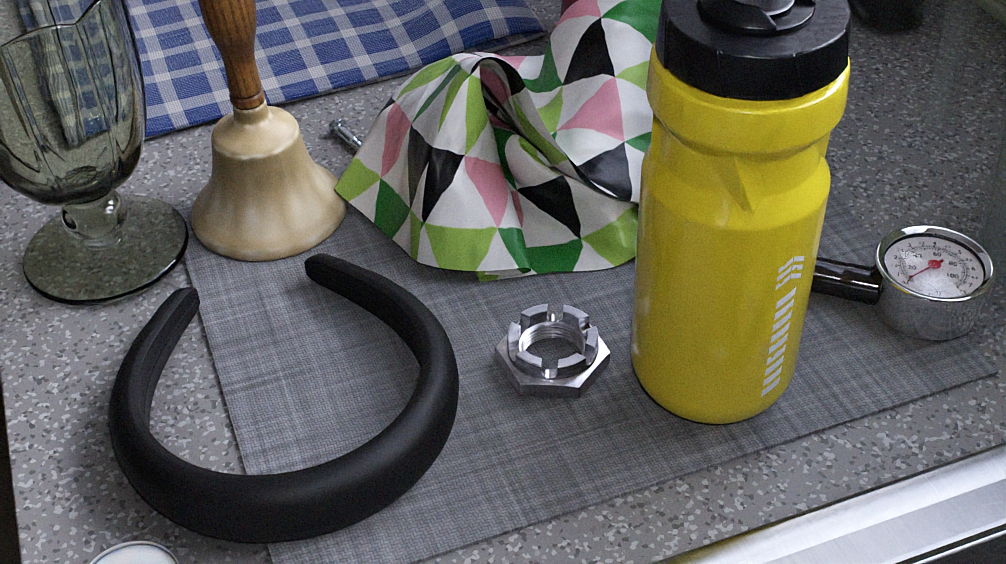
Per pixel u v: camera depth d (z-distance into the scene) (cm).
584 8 66.8
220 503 49.4
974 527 51.0
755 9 42.6
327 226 65.2
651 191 48.0
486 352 59.0
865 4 82.0
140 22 81.1
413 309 57.6
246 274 63.4
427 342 55.7
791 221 46.5
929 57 77.2
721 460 53.9
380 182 65.8
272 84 75.6
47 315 61.8
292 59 77.5
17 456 55.2
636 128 63.7
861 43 78.5
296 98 74.7
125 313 61.8
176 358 59.4
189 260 64.3
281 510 49.2
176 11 82.1
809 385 57.0
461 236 61.7
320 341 59.8
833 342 59.0
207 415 56.7
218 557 51.0
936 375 57.3
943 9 81.3
